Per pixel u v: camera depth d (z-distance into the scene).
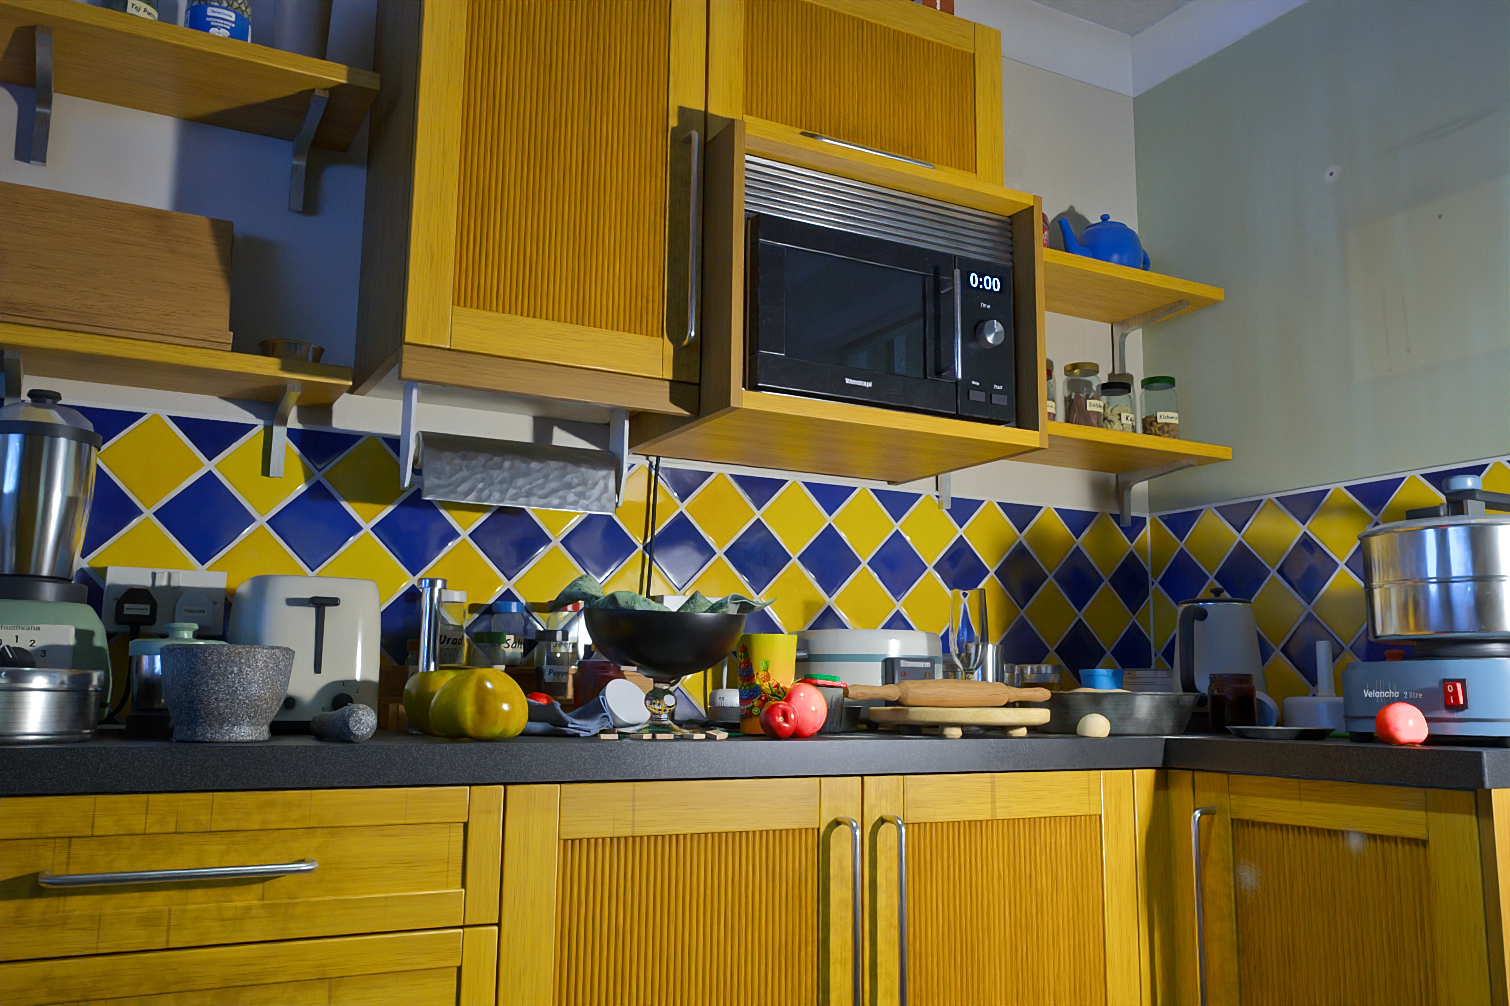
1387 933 1.453
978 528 2.414
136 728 1.357
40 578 1.471
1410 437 2.138
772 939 1.438
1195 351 2.572
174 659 1.238
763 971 1.426
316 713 1.503
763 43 1.936
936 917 1.549
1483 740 1.770
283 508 1.811
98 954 1.129
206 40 1.626
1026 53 2.642
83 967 1.109
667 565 2.090
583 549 2.023
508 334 1.670
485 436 1.978
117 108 1.783
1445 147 2.127
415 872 1.259
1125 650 2.554
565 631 1.860
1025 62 2.642
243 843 1.188
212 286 1.725
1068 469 2.556
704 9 1.887
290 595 1.513
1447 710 1.505
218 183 1.835
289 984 1.191
